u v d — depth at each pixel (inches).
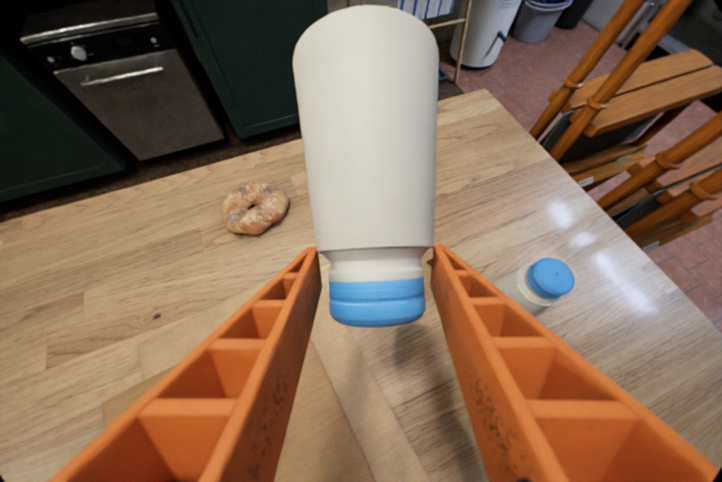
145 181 62.84
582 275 15.02
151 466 2.17
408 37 3.75
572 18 91.01
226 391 2.85
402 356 13.08
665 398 12.39
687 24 84.91
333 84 3.73
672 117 25.66
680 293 14.62
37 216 16.39
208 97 60.97
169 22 49.01
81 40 41.23
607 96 18.32
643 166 18.33
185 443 2.16
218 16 44.26
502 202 17.17
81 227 16.08
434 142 4.20
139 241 15.70
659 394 12.46
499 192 17.51
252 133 63.69
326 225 3.92
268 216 15.44
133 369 12.72
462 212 16.80
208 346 2.62
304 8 47.74
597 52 17.94
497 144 19.43
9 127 45.90
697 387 12.60
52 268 14.92
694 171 18.20
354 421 11.74
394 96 3.67
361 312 3.79
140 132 55.22
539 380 2.64
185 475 2.36
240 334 3.04
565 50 88.37
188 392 2.44
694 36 81.78
